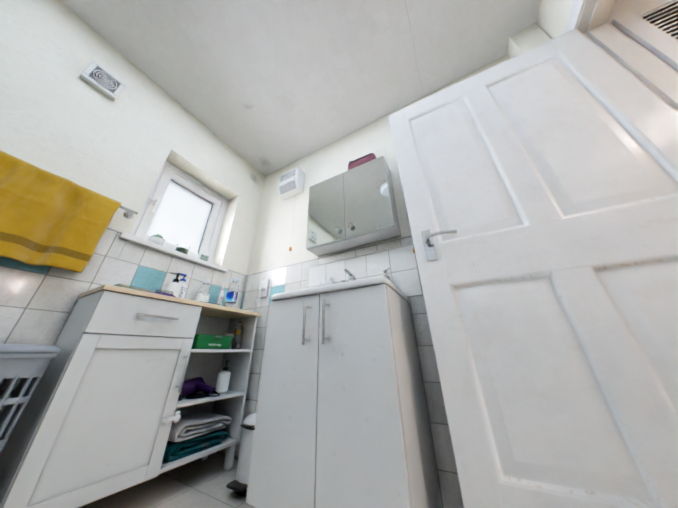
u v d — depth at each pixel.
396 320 0.825
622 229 0.676
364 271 1.332
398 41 1.379
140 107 1.449
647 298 0.599
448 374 0.737
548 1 1.160
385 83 1.598
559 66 1.001
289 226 1.877
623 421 0.537
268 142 2.039
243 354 1.442
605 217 0.707
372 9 1.247
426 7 1.241
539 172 0.865
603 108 0.847
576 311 0.653
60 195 0.984
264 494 0.719
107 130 1.261
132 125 1.383
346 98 1.691
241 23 1.295
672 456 0.485
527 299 0.721
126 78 1.411
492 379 0.683
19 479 0.620
